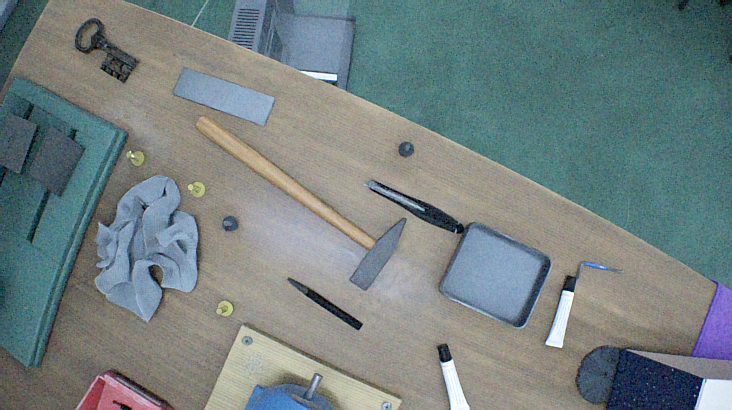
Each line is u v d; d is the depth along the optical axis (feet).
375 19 4.802
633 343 1.898
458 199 1.949
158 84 1.988
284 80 1.988
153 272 1.922
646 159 4.691
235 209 1.944
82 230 1.886
